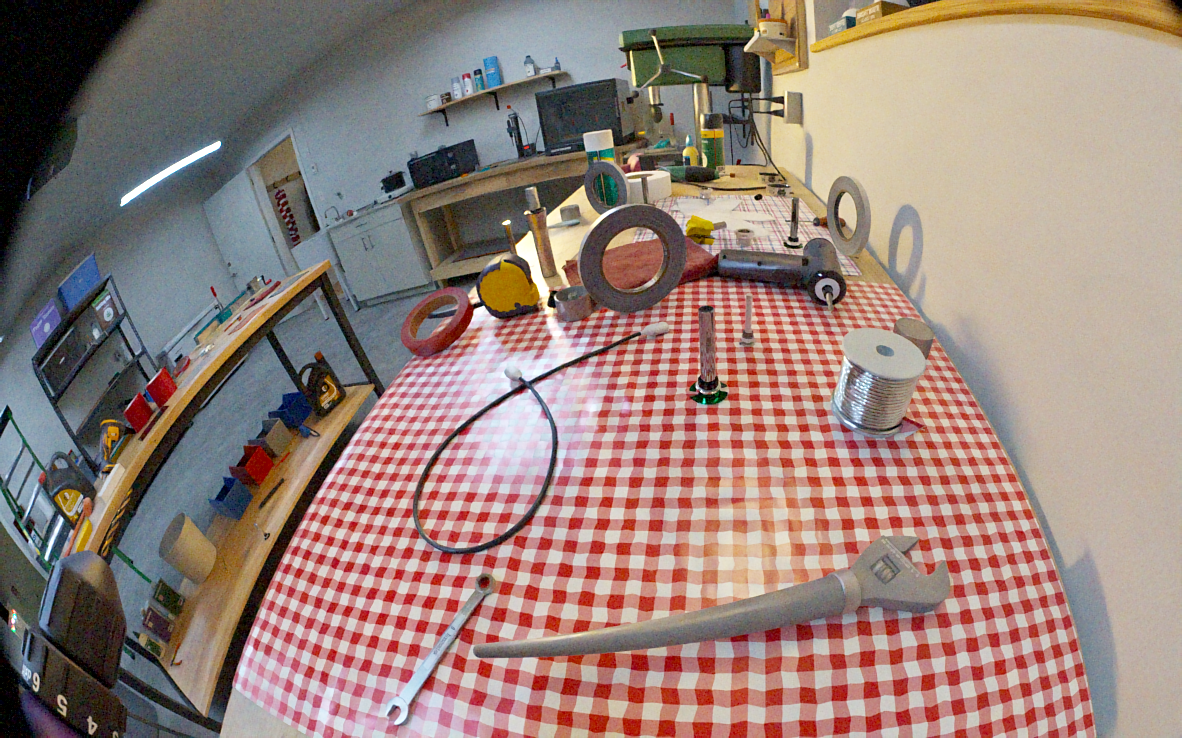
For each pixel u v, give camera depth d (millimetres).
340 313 1472
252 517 1221
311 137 2266
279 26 792
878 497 271
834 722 177
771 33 691
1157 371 118
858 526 258
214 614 893
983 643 186
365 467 339
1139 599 124
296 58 1386
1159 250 93
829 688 191
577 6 1762
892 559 224
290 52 1224
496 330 490
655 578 250
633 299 465
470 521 291
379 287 2977
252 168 2345
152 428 626
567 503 295
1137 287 123
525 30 1888
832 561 243
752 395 356
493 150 2633
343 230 2547
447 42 1879
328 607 242
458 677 210
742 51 1089
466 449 345
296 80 1757
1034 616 186
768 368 381
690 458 314
